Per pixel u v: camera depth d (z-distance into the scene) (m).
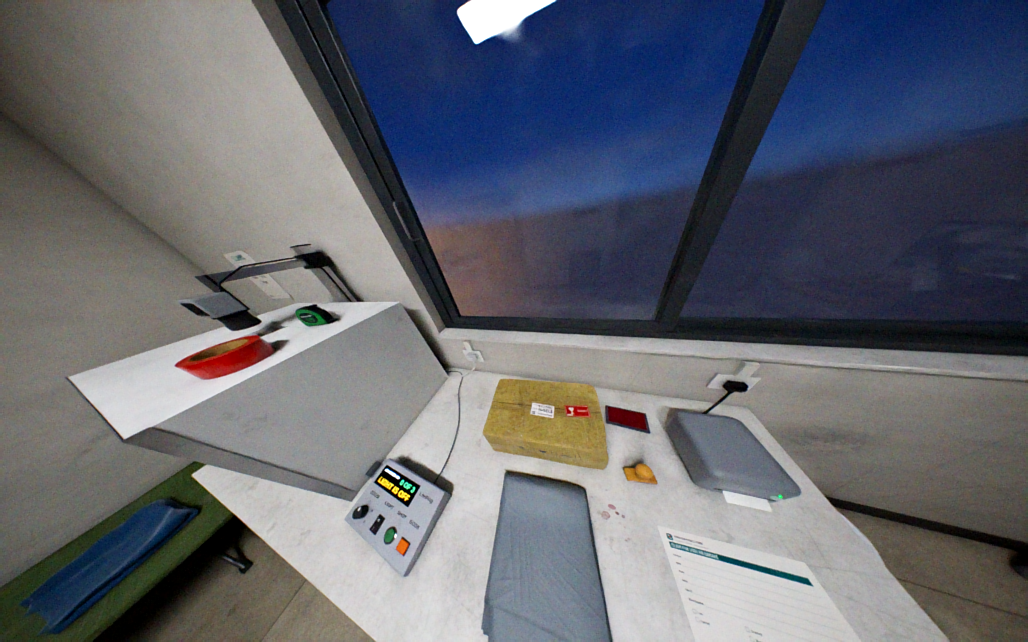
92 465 0.857
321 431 0.449
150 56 0.430
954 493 0.571
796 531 0.366
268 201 0.608
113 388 0.384
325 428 0.456
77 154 0.734
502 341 0.693
